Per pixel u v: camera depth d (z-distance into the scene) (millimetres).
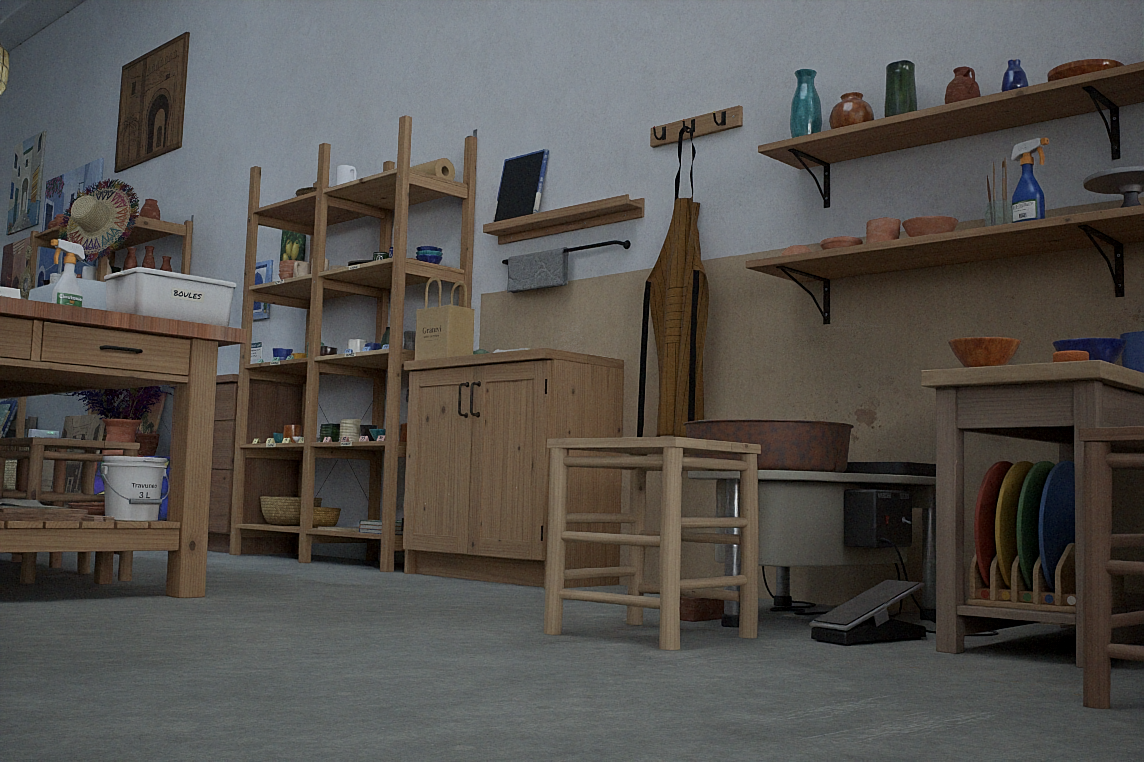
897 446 3366
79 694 1672
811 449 2788
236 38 6315
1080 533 2238
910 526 2978
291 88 5865
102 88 7512
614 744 1452
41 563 4240
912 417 3341
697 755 1400
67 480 5948
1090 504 1803
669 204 4052
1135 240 2926
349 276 4838
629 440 2481
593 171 4324
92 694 1676
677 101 4068
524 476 3896
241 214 6097
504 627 2687
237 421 5197
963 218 3285
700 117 3963
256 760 1309
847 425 2861
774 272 3487
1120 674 2134
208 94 6479
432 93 5047
